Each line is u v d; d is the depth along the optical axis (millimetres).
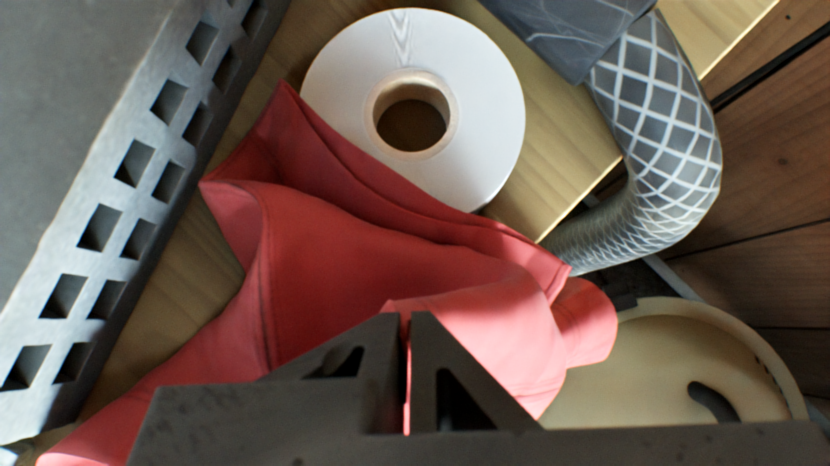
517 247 201
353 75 198
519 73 220
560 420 695
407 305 136
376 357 104
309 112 190
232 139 216
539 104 219
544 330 179
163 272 209
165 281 208
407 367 118
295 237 169
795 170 610
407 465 72
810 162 585
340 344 111
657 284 1110
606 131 217
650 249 249
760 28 512
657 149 196
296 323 181
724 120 637
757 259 799
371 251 178
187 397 81
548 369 190
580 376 699
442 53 200
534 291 177
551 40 193
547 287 204
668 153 195
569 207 213
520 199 213
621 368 667
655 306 736
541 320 176
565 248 318
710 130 195
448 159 194
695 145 194
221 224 194
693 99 191
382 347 108
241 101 218
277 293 172
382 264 181
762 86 559
